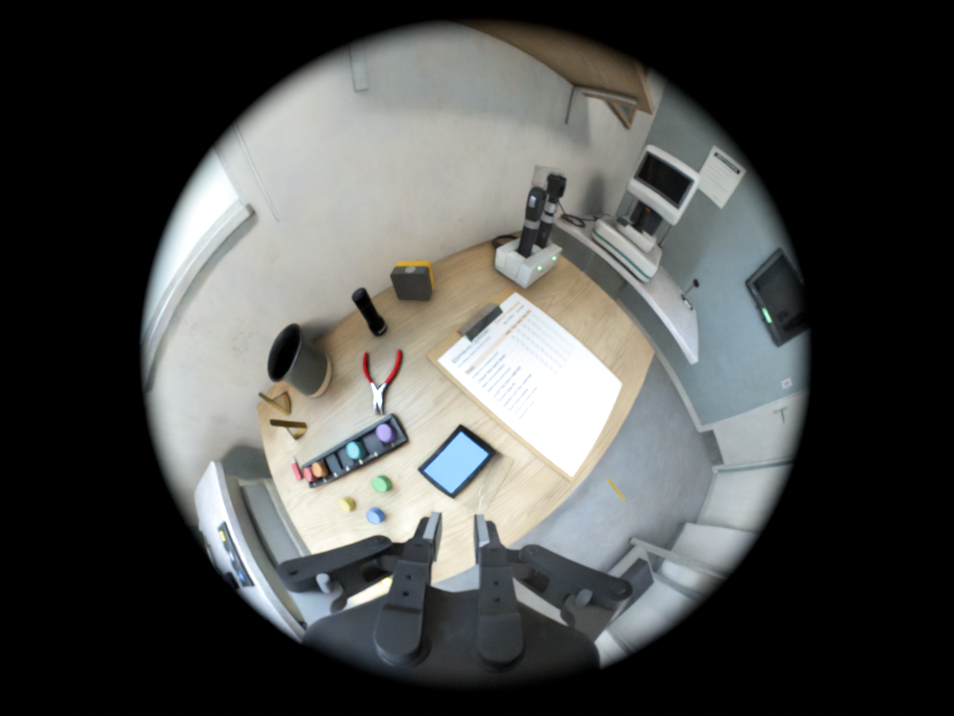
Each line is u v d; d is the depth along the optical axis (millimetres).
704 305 590
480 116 147
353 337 336
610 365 334
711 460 649
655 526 545
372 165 157
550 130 210
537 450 264
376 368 312
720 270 354
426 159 201
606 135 232
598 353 344
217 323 91
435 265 425
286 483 182
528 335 346
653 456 846
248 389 210
